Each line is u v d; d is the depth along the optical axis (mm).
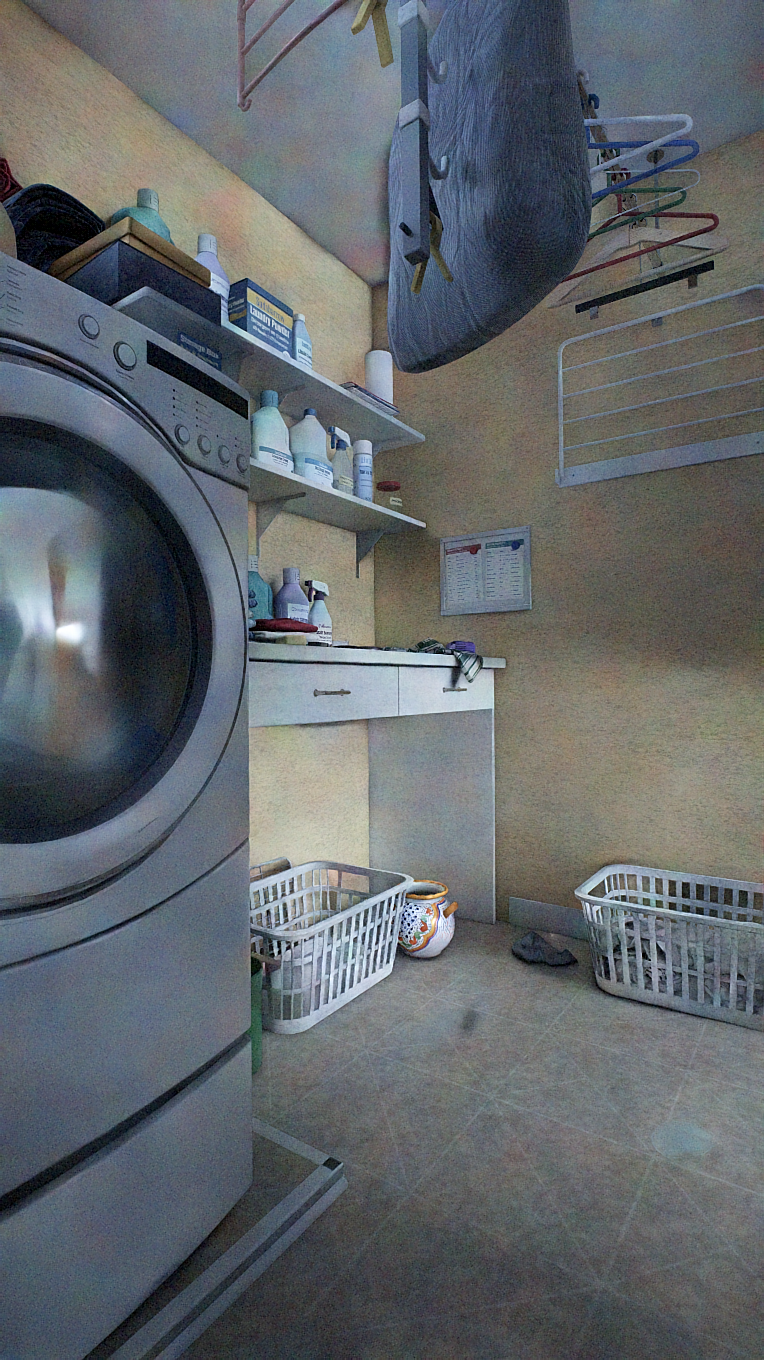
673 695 1975
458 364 2387
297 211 2174
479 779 2282
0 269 665
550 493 2192
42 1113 694
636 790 2034
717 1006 1583
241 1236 933
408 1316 846
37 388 678
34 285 693
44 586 1228
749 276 1860
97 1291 742
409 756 2443
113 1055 767
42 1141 694
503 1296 873
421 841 2412
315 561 2306
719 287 1904
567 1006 1676
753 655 1855
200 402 897
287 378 1926
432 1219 1005
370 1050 1482
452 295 891
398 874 1952
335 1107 1280
